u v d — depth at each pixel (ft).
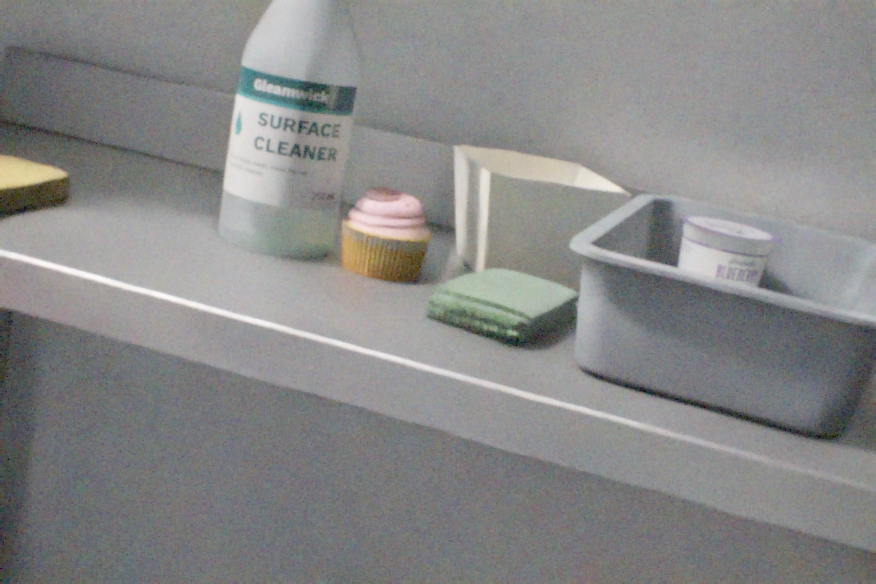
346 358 2.164
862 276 2.861
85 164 3.301
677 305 2.138
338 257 2.799
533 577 3.615
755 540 3.405
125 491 3.959
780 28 3.129
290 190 2.642
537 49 3.312
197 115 3.538
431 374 2.124
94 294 2.283
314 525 3.788
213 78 3.594
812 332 2.073
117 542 4.006
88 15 3.669
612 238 2.459
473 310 2.358
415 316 2.428
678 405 2.180
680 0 3.184
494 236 2.792
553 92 3.323
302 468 3.761
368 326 2.296
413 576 3.726
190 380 3.812
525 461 3.552
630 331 2.181
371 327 2.293
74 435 3.973
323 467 3.740
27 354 3.963
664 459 2.037
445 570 3.692
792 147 3.176
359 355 2.156
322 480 3.750
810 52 3.120
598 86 3.286
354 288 2.552
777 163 3.195
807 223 3.203
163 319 2.252
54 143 3.517
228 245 2.711
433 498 3.657
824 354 2.077
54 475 4.025
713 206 3.179
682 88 3.225
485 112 3.386
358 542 3.756
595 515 3.523
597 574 3.557
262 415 3.765
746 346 2.119
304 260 2.709
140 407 3.882
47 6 3.701
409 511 3.687
